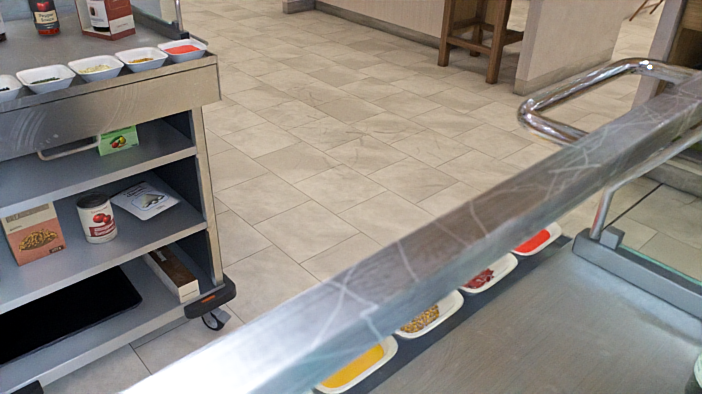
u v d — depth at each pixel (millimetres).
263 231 2099
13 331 1436
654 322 534
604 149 172
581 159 166
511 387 465
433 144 2753
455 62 3821
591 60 3739
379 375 488
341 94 3277
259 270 1907
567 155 168
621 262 581
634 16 4798
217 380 95
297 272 1903
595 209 2287
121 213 1496
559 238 657
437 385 465
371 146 2718
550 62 3357
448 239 130
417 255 125
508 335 515
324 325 106
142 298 1528
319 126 2896
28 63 1101
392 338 488
